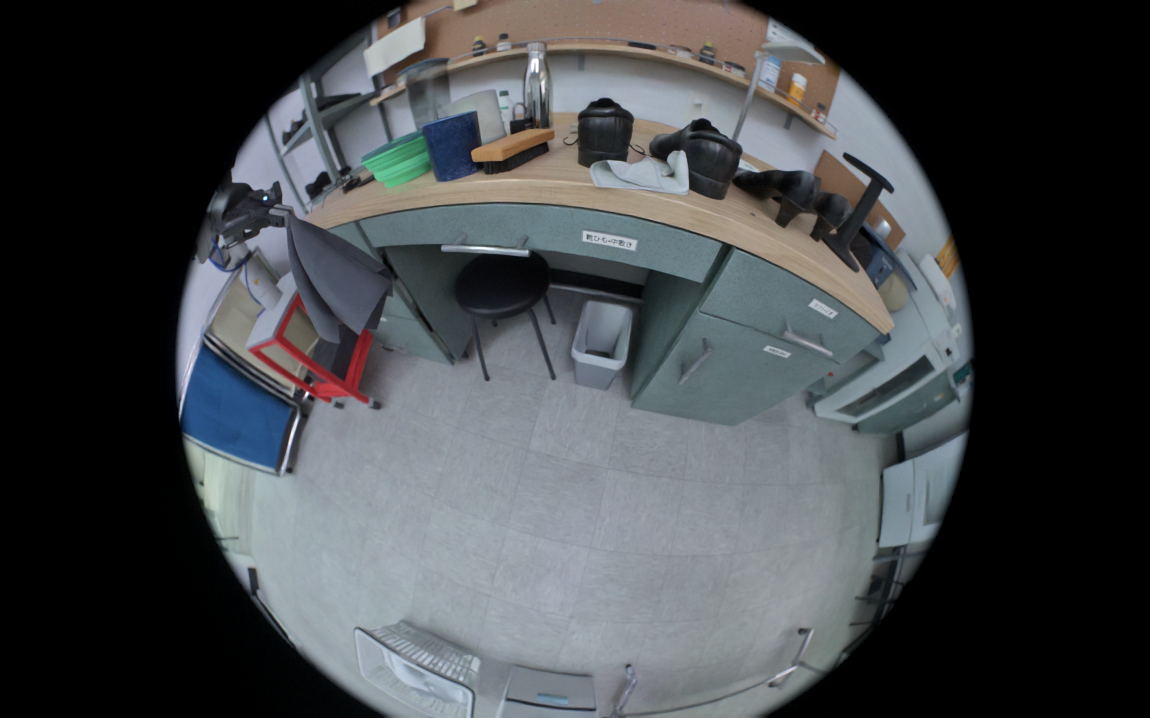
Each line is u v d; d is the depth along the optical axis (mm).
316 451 769
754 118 349
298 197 438
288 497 593
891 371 433
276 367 481
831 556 540
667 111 449
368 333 879
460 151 232
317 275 176
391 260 482
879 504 587
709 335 438
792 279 264
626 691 311
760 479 818
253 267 248
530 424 934
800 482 787
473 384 1003
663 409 824
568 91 448
